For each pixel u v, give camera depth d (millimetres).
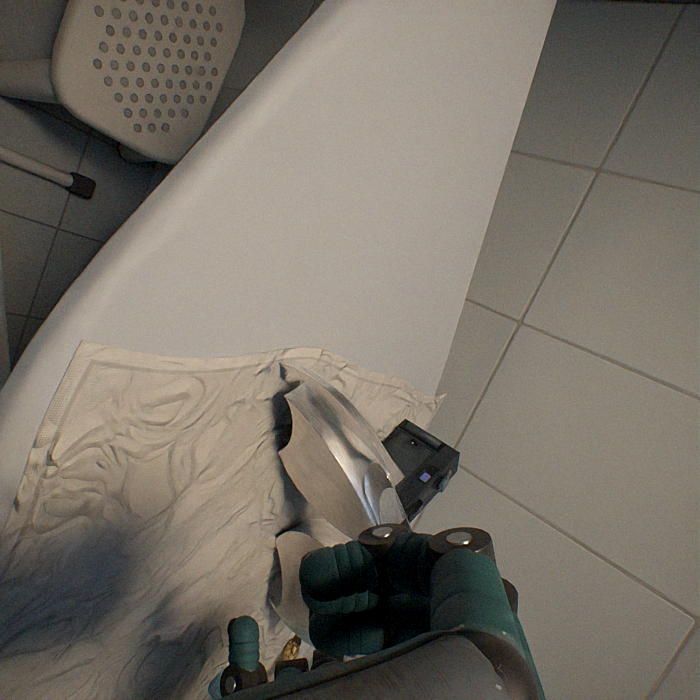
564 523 571
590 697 539
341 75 251
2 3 806
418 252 378
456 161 361
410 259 374
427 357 471
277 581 444
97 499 253
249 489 349
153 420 258
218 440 302
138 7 759
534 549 586
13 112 879
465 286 464
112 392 232
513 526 602
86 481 243
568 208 605
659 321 540
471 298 662
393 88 282
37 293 1041
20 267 996
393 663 66
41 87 765
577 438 573
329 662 142
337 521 337
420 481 436
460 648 68
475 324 655
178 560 325
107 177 1043
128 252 214
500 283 642
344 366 369
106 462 247
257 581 417
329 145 265
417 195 344
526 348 615
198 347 260
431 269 404
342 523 333
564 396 585
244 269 260
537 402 601
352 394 396
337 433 300
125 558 287
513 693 66
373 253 336
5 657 254
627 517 537
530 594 583
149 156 877
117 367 228
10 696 268
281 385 324
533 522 589
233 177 231
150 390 248
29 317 1050
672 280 537
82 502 247
